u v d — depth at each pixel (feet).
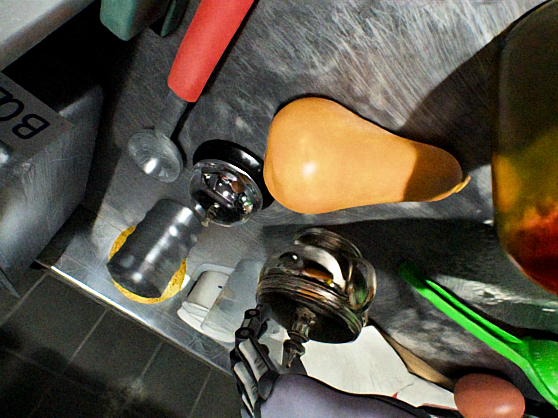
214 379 1.779
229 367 1.775
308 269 0.834
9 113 0.684
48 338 1.451
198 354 1.717
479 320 0.940
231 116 0.790
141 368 1.608
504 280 0.846
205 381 1.753
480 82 0.522
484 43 0.481
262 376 0.540
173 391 1.650
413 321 1.210
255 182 0.891
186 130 0.895
